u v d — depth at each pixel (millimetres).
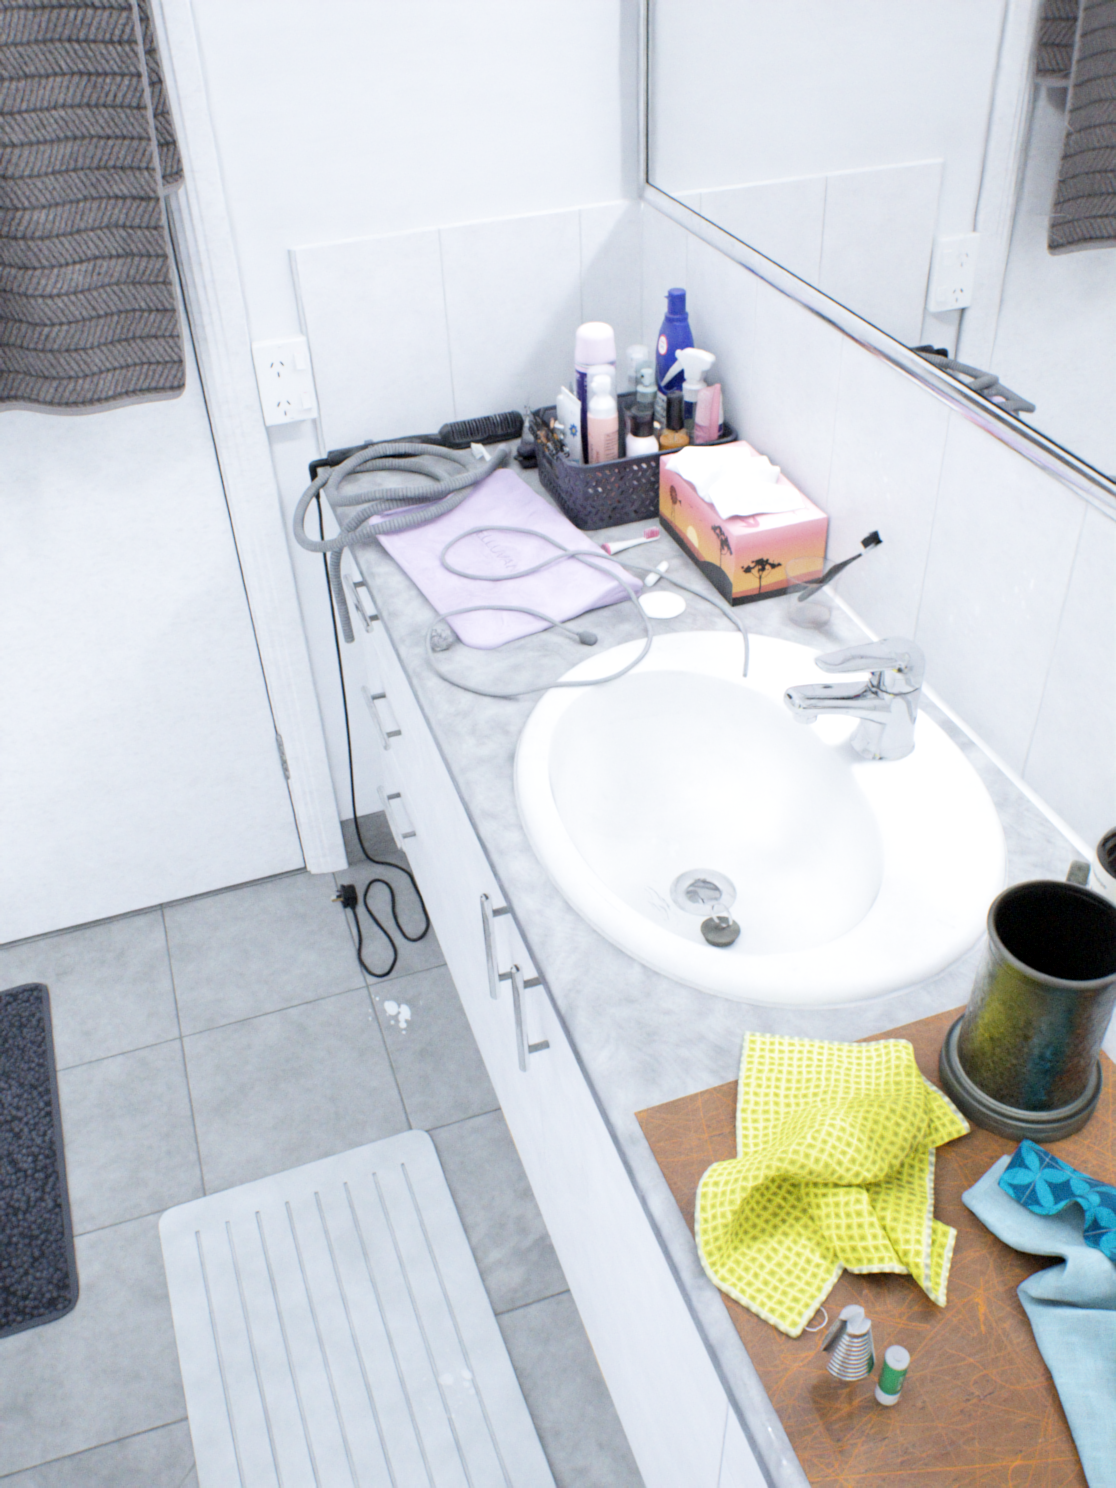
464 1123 1844
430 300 1735
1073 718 1113
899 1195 861
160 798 2078
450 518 1644
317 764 2120
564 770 1322
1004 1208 861
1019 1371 776
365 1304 1622
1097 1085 914
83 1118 1873
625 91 1664
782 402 1497
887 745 1215
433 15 1536
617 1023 1009
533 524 1600
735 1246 848
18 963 2122
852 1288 824
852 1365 742
